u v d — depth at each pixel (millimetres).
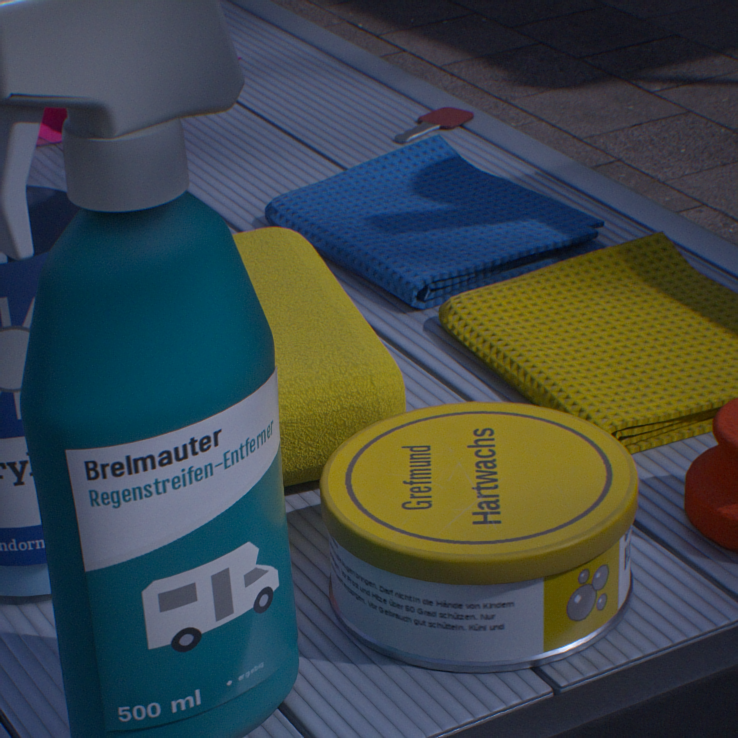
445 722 658
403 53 2727
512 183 1007
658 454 794
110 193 552
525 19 2820
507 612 667
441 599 667
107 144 545
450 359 872
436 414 736
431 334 893
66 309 562
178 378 578
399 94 1157
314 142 1096
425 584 666
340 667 688
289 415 758
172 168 555
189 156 1090
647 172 2330
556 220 957
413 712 664
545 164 1049
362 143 1090
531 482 692
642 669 677
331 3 2934
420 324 902
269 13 1291
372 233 957
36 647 709
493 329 864
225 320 584
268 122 1132
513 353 844
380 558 668
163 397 577
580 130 2451
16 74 517
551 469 698
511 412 734
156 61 542
